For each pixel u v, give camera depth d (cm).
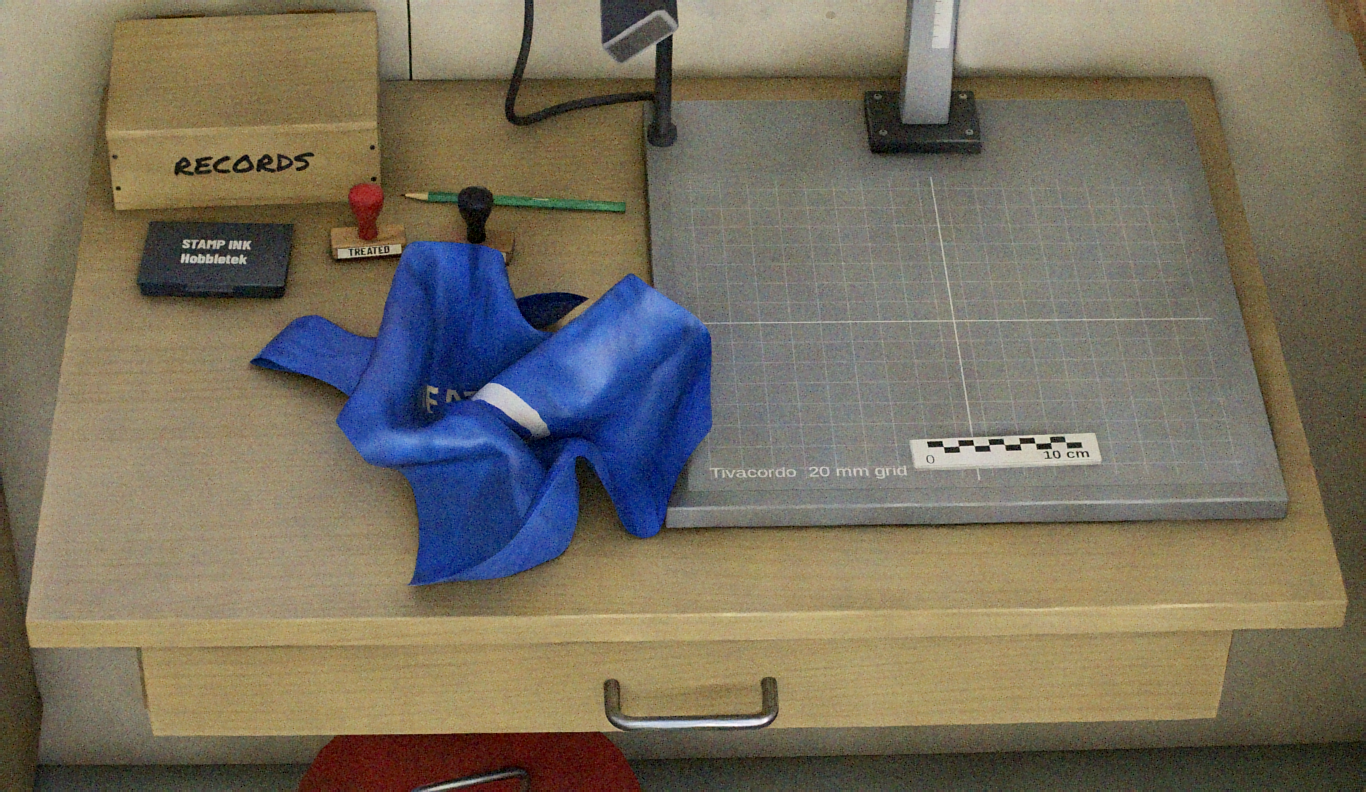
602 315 204.0
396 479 207.5
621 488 207.1
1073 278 220.5
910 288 219.2
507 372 205.3
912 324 216.5
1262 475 206.7
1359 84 243.5
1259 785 290.8
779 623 200.3
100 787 286.5
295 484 206.8
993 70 241.1
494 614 199.0
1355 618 283.6
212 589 199.7
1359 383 264.4
